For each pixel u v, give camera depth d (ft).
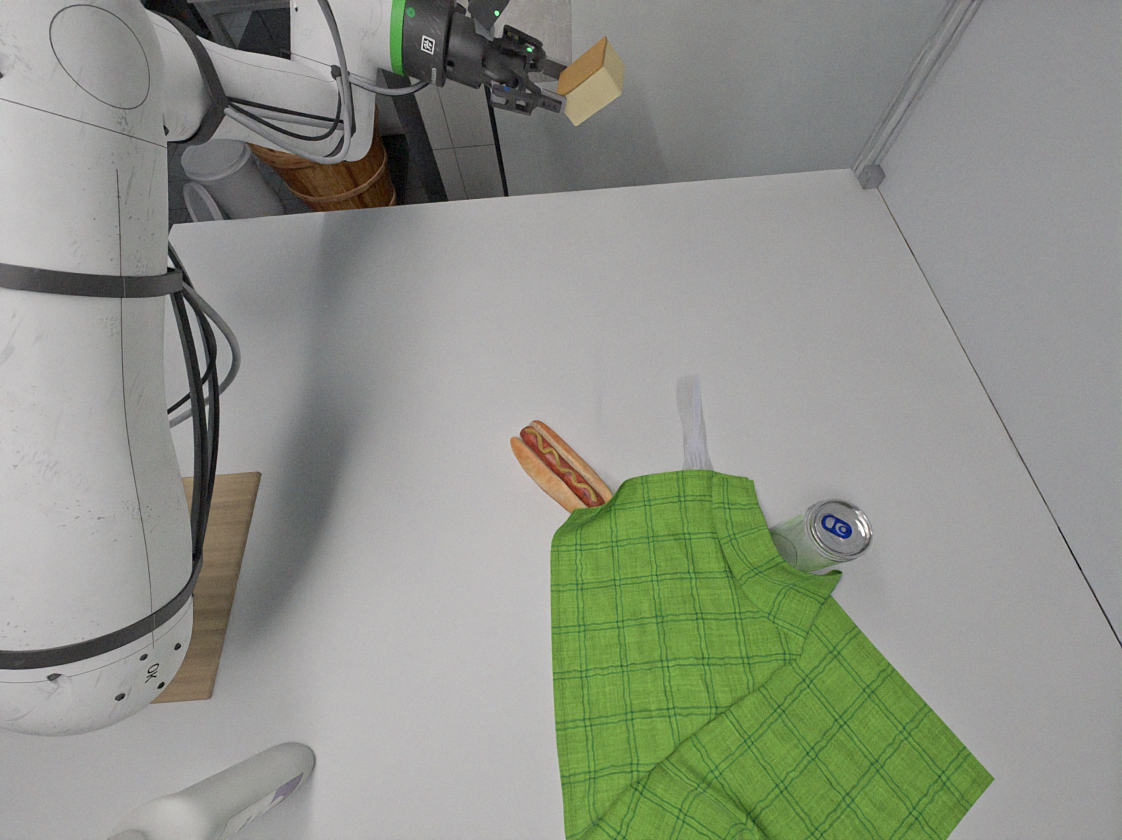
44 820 1.551
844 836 1.453
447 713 1.640
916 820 1.463
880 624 1.710
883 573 1.785
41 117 0.728
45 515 0.907
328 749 1.607
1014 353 1.956
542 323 2.362
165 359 2.354
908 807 1.477
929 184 2.323
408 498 1.988
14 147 0.723
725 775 1.531
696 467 1.922
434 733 1.616
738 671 1.639
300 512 1.979
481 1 1.787
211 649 1.730
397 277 2.533
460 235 2.653
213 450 1.445
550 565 1.839
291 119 1.689
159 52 0.856
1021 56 1.831
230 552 1.884
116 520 0.988
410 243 2.641
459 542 1.898
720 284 2.427
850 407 2.094
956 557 1.800
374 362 2.298
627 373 2.215
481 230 2.664
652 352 2.261
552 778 1.548
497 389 2.204
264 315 2.454
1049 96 1.741
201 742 1.630
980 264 2.080
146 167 0.868
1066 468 1.787
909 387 2.126
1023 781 1.498
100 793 1.578
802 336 2.268
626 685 1.651
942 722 1.570
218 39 5.357
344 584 1.844
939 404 2.083
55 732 1.063
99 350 0.890
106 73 0.769
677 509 1.878
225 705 1.677
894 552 1.817
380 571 1.860
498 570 1.845
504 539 1.897
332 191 5.146
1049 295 1.798
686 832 1.471
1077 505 1.759
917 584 1.764
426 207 2.764
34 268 0.781
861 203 2.642
